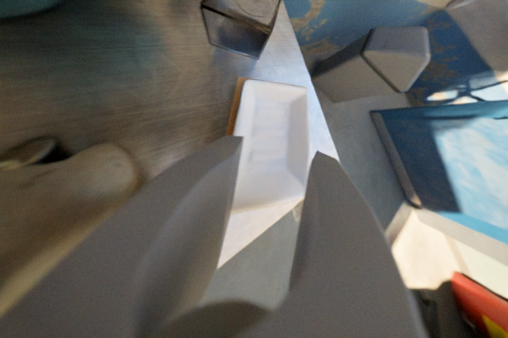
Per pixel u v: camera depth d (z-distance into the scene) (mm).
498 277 1013
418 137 1108
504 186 769
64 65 120
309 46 1223
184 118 143
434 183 1046
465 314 1000
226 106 165
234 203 102
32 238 56
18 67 108
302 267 54
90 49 131
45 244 58
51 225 61
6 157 79
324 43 1273
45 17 126
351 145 1209
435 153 1024
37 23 122
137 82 138
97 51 133
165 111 139
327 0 671
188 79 159
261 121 157
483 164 829
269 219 141
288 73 225
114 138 116
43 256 57
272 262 697
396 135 1255
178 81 154
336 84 1097
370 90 926
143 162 118
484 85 1356
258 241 706
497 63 1275
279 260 712
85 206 74
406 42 721
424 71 1749
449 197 978
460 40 1454
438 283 1053
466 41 1420
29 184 63
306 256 52
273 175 135
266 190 117
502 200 779
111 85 128
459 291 1055
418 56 629
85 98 118
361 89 970
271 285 663
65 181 72
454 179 947
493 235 819
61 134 105
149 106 135
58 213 64
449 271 1140
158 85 144
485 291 1010
